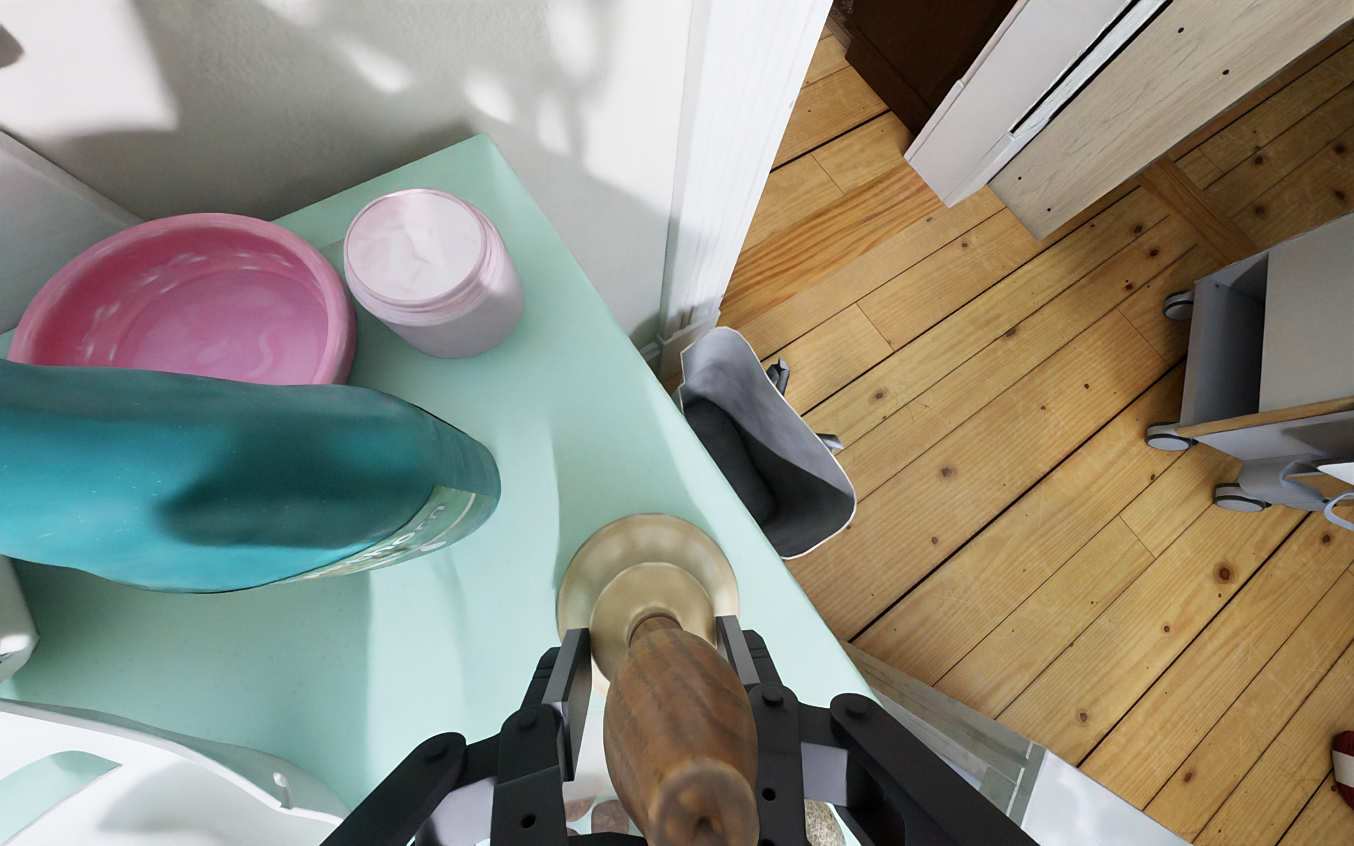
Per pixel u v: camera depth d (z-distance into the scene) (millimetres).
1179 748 899
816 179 1167
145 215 221
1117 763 881
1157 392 1104
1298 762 915
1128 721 903
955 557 953
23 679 174
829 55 1281
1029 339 1107
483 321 200
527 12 242
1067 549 981
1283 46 726
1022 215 1182
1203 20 777
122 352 198
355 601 191
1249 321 1040
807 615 207
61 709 104
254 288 212
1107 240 1209
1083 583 965
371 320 222
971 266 1145
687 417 970
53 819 130
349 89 225
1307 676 961
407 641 189
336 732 179
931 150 1136
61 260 202
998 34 904
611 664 145
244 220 197
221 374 200
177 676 179
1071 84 893
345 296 196
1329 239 865
